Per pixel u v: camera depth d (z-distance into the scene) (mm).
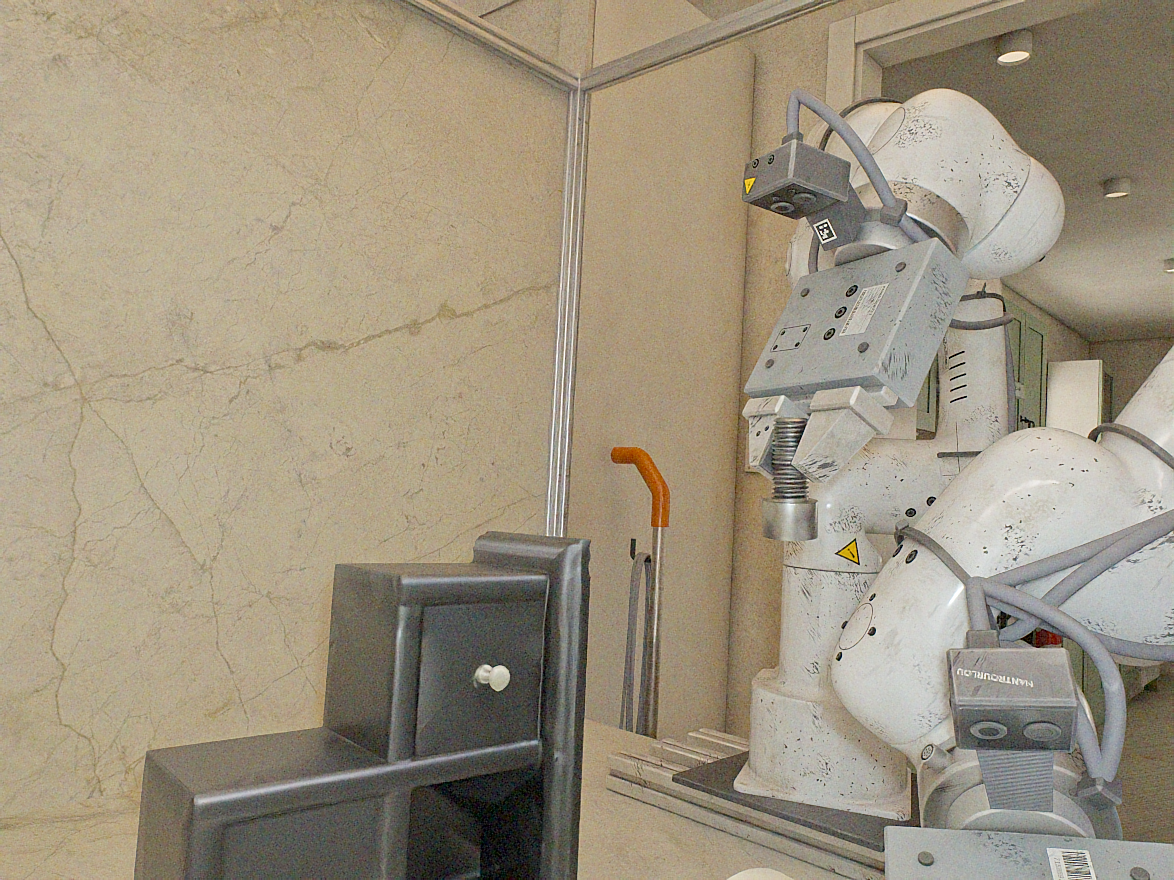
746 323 2034
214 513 784
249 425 807
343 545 877
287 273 834
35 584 685
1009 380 764
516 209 1044
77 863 598
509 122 1037
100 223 718
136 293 738
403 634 472
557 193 1094
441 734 486
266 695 819
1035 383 4698
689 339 1872
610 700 1676
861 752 674
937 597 404
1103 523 394
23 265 680
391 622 476
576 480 1602
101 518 718
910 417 2474
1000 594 377
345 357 879
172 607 758
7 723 673
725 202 1976
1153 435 415
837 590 702
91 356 713
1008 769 356
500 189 1026
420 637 480
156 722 749
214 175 785
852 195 499
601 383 1654
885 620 419
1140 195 3778
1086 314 6034
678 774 729
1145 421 422
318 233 858
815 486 714
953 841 369
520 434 1048
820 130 721
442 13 942
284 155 833
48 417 691
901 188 501
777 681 734
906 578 424
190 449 769
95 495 715
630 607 1573
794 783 684
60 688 698
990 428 711
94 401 715
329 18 868
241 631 802
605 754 896
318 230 858
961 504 422
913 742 417
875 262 504
